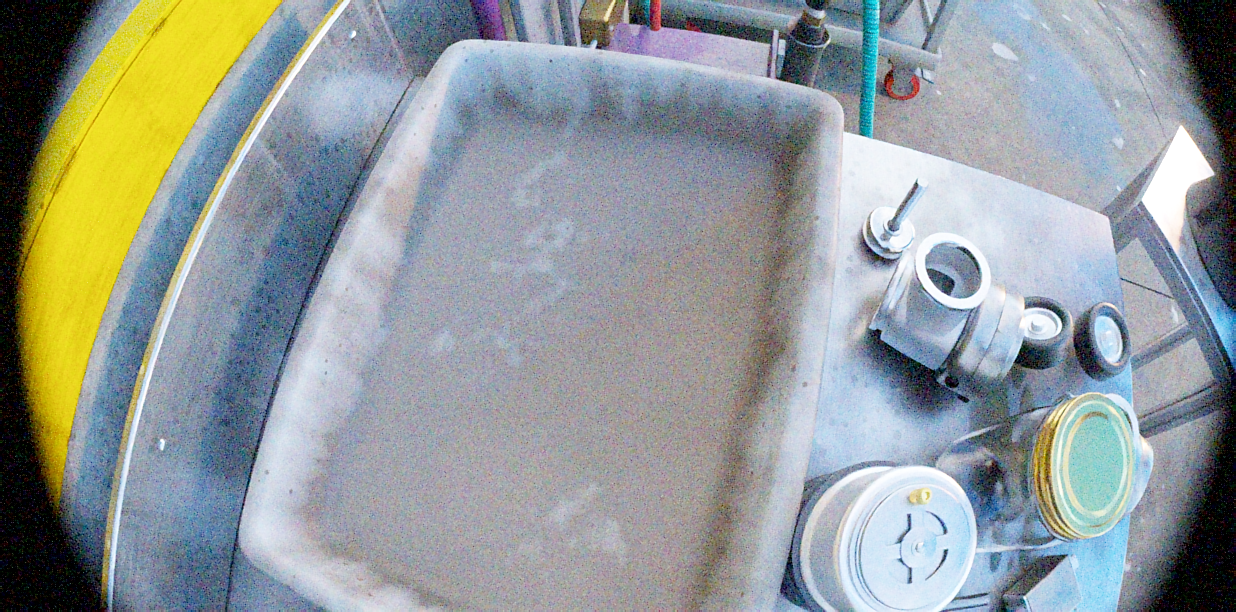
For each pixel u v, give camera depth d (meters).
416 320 0.352
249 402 0.325
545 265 0.363
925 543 0.191
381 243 0.338
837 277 0.372
